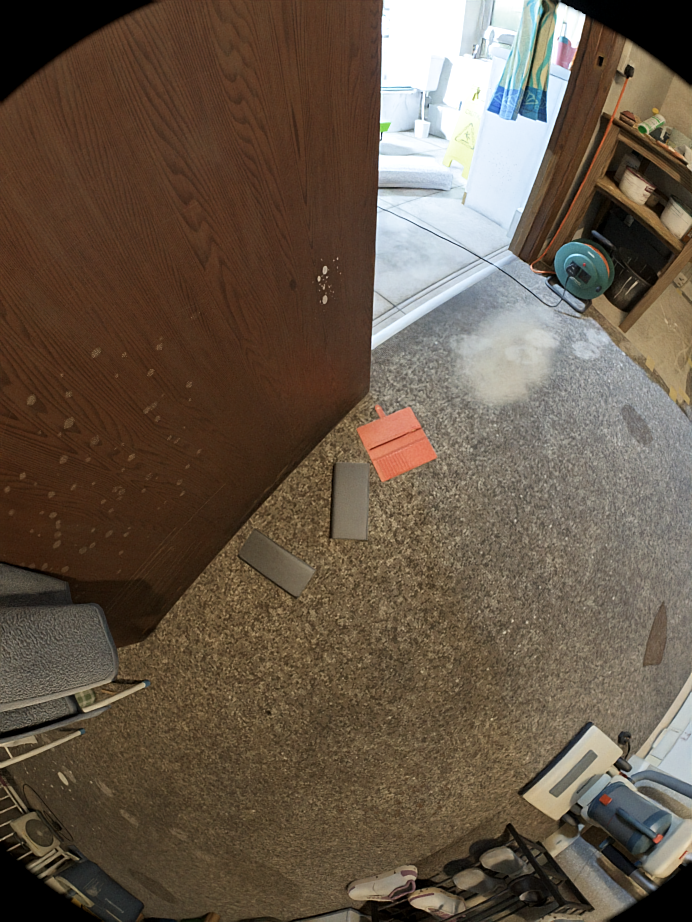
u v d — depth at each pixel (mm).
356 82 178
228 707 709
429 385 953
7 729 108
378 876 500
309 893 469
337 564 819
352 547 830
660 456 883
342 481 850
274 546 808
